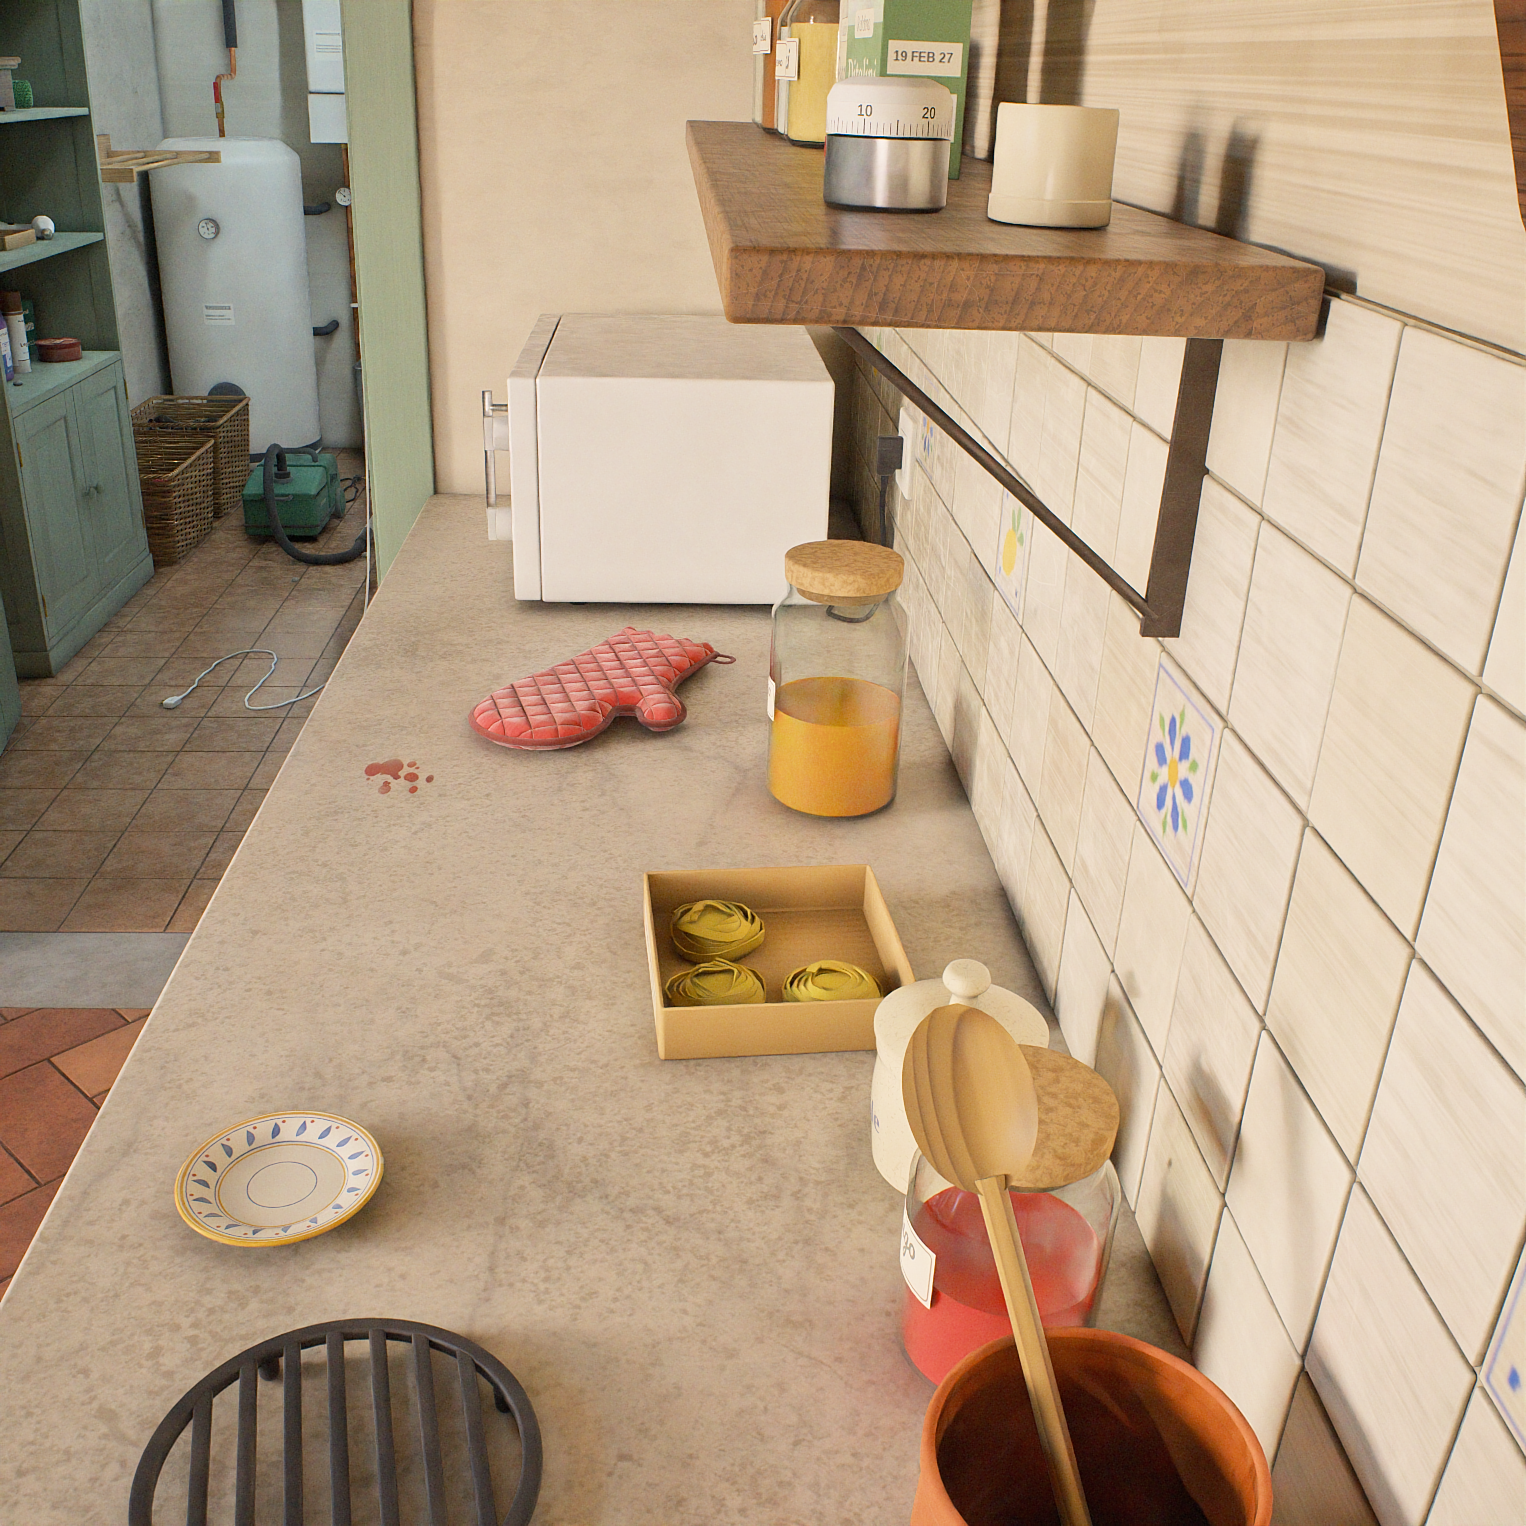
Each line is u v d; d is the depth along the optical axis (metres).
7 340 3.855
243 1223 0.805
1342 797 0.586
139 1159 0.859
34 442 3.722
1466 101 0.508
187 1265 0.785
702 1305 0.775
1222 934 0.713
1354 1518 0.562
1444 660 0.512
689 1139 0.896
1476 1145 0.484
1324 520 0.603
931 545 1.505
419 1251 0.802
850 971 1.018
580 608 1.747
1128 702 0.863
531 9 1.921
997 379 1.204
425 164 1.995
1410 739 0.531
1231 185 0.728
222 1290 0.770
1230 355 0.705
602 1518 0.656
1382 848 0.552
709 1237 0.821
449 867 1.184
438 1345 0.724
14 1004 2.527
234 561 4.755
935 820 1.286
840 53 1.186
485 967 1.057
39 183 4.089
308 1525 0.646
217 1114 0.899
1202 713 0.742
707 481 1.675
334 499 5.166
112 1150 0.865
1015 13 1.182
